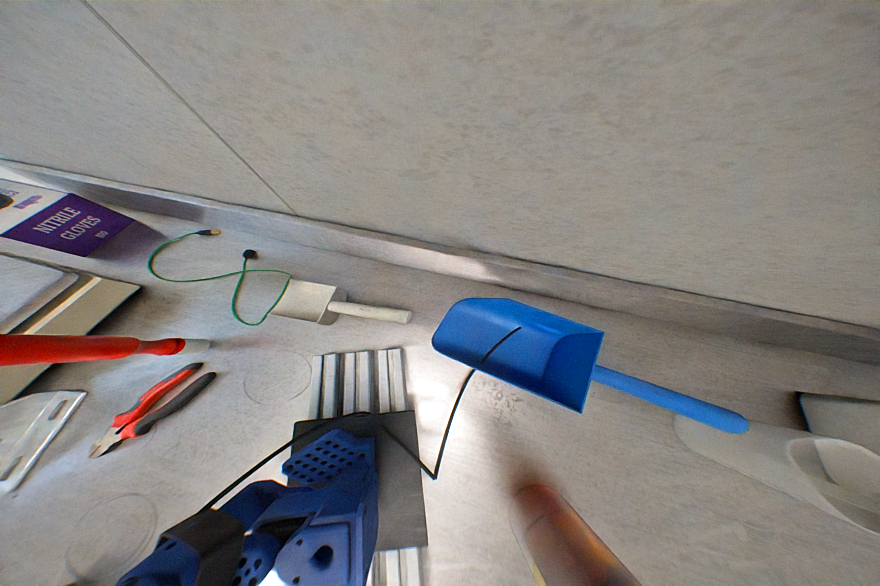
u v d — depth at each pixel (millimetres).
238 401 244
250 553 116
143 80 138
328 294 301
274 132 153
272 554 119
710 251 162
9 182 315
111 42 119
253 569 113
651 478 211
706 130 93
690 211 133
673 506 202
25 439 225
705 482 209
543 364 259
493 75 93
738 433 165
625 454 220
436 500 205
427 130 124
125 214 383
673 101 87
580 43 78
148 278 321
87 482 212
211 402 244
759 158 98
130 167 262
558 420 234
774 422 232
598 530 195
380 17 84
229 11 93
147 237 358
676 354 266
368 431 201
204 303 301
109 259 337
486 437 227
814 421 223
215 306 299
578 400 186
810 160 94
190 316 292
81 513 202
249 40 102
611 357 264
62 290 244
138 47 118
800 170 99
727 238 146
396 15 82
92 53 128
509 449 222
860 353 234
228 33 102
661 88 84
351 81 109
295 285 300
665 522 197
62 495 208
